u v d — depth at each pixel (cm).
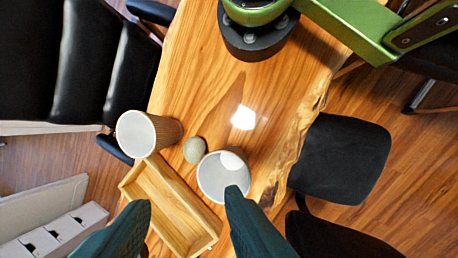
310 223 39.2
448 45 38.3
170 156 33.8
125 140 24.0
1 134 85.2
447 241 81.1
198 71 29.1
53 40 32.9
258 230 5.2
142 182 35.8
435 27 10.6
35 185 189.2
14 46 28.2
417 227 84.0
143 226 7.0
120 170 143.3
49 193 128.2
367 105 82.7
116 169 144.6
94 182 156.4
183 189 30.6
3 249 100.2
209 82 28.8
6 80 29.3
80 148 155.2
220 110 29.0
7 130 86.6
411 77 76.0
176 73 30.5
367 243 36.8
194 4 27.5
